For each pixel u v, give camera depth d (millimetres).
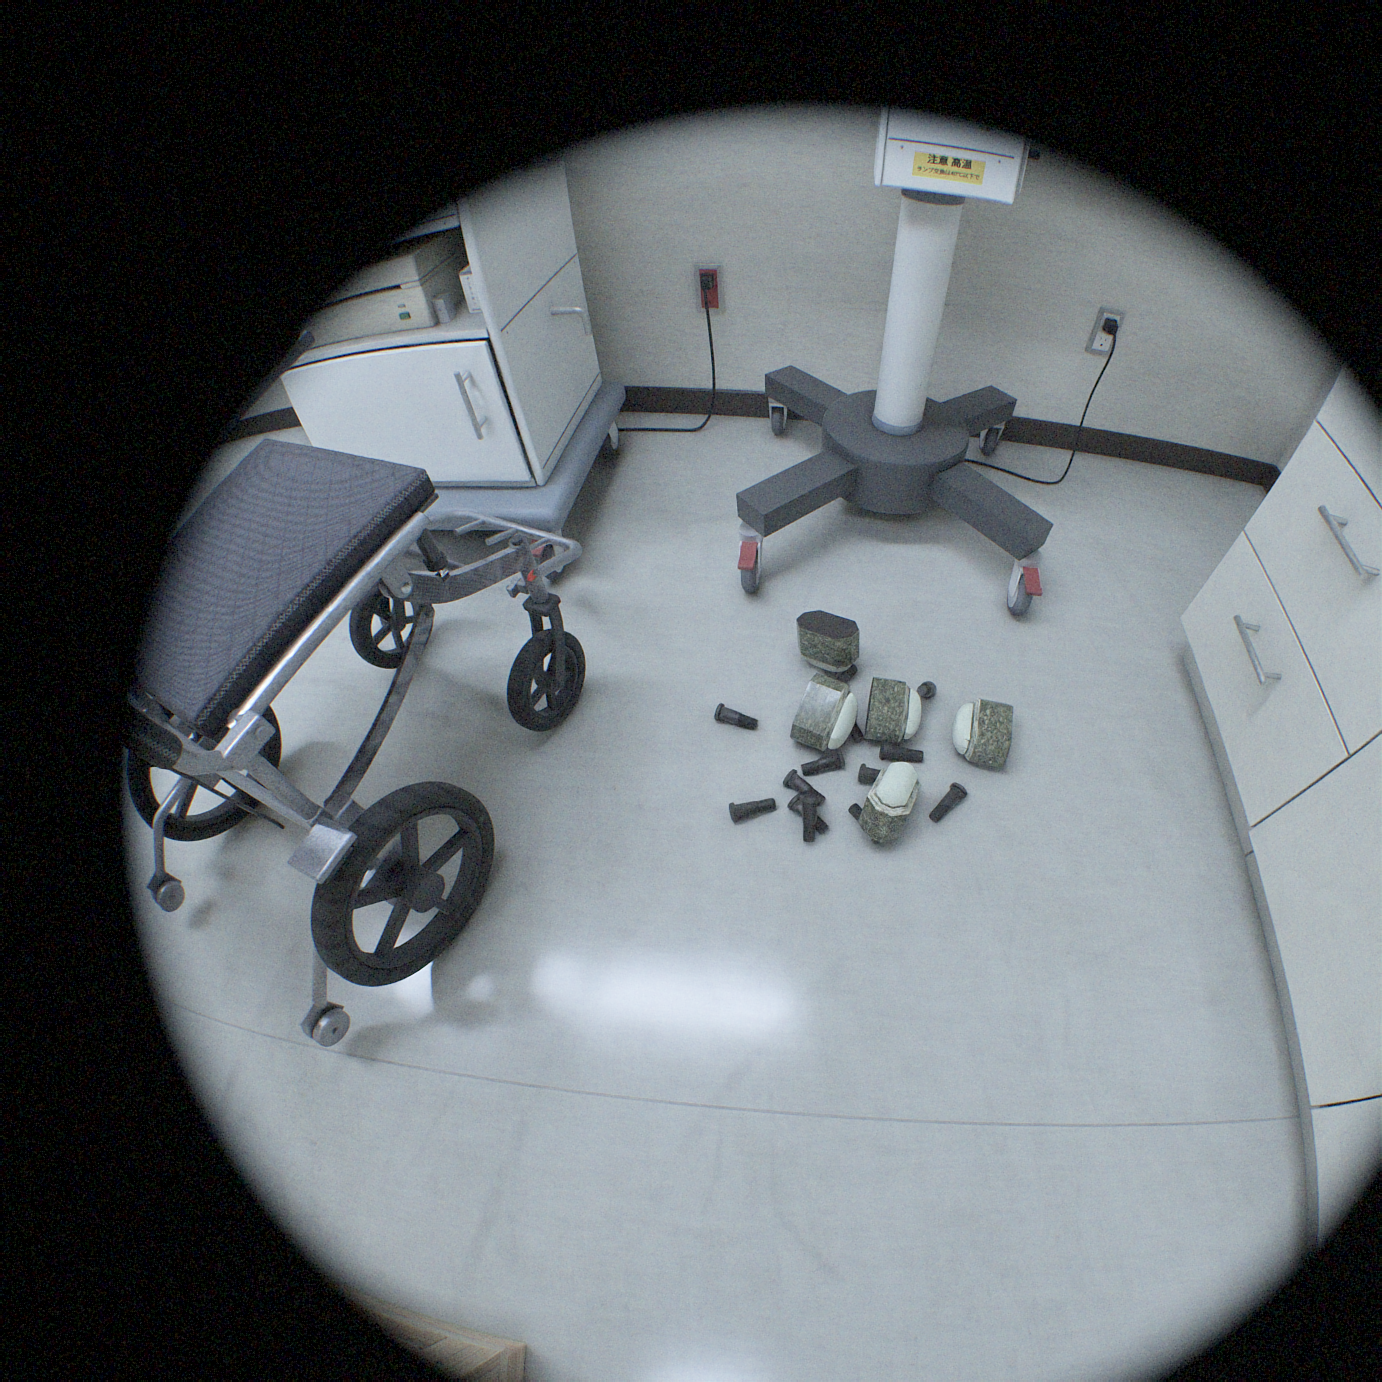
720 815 1052
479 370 962
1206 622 1112
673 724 1143
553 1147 787
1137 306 1328
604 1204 756
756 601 1315
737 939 946
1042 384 1545
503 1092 817
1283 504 893
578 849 1009
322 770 1059
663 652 1231
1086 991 927
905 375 1157
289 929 908
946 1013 904
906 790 959
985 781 1112
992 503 1217
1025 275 1308
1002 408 1451
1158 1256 739
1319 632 820
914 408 1223
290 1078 796
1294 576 873
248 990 852
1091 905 1000
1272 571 925
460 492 1186
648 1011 886
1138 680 1255
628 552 1378
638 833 1028
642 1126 808
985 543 1451
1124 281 1280
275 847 978
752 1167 790
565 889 973
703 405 1670
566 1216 745
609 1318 687
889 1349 684
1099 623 1334
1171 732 1191
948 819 1069
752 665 1224
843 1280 725
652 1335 680
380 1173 747
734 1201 768
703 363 1566
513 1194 753
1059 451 1693
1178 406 1541
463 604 1280
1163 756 1160
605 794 1063
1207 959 958
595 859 1001
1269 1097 848
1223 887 1025
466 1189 750
